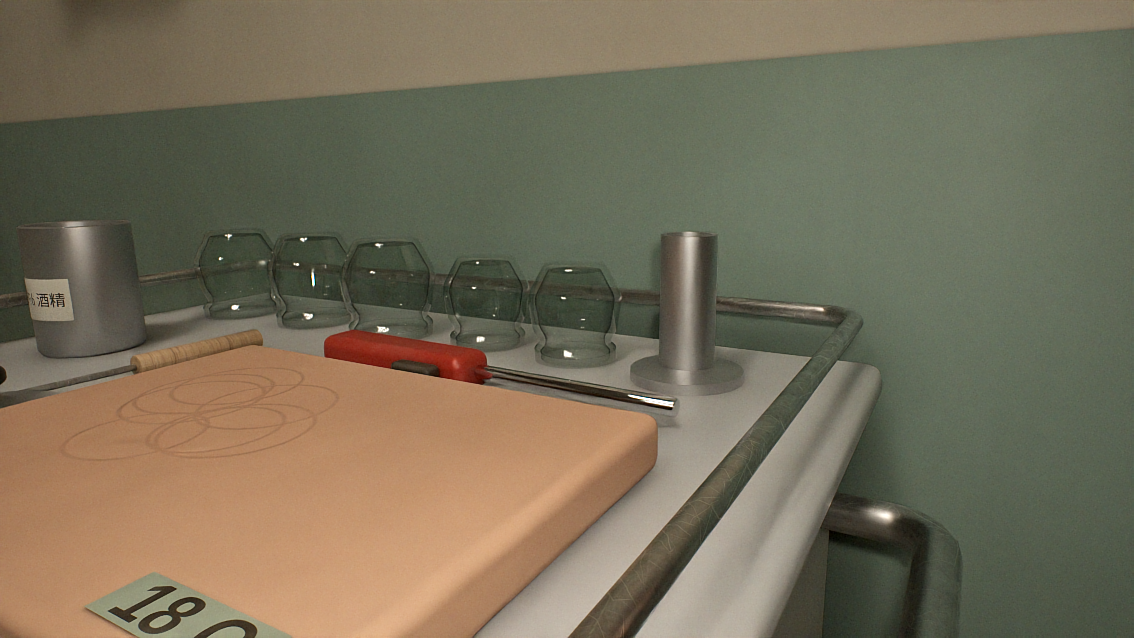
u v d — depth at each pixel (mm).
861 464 477
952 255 427
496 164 580
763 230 481
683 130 496
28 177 968
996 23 396
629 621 139
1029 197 402
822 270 467
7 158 987
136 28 789
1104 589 420
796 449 302
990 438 435
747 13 462
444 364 374
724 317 506
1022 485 431
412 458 239
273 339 508
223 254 784
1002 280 416
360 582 168
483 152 584
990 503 442
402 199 638
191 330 540
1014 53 393
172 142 792
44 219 968
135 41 795
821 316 426
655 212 518
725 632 187
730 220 491
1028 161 399
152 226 842
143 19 780
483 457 239
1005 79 398
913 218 434
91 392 314
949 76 411
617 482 248
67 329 460
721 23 471
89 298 461
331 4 639
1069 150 389
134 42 796
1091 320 399
